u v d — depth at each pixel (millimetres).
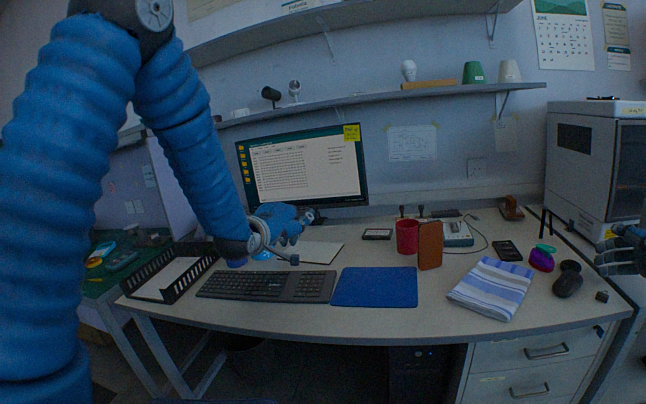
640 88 739
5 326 111
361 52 1047
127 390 1184
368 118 1131
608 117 528
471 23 897
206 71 1224
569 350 457
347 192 1089
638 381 552
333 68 1095
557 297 516
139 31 187
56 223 148
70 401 139
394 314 618
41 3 1321
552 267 600
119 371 1320
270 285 789
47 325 139
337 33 1041
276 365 1323
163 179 1221
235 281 836
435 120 1066
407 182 1179
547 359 509
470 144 1059
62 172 149
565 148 772
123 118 202
